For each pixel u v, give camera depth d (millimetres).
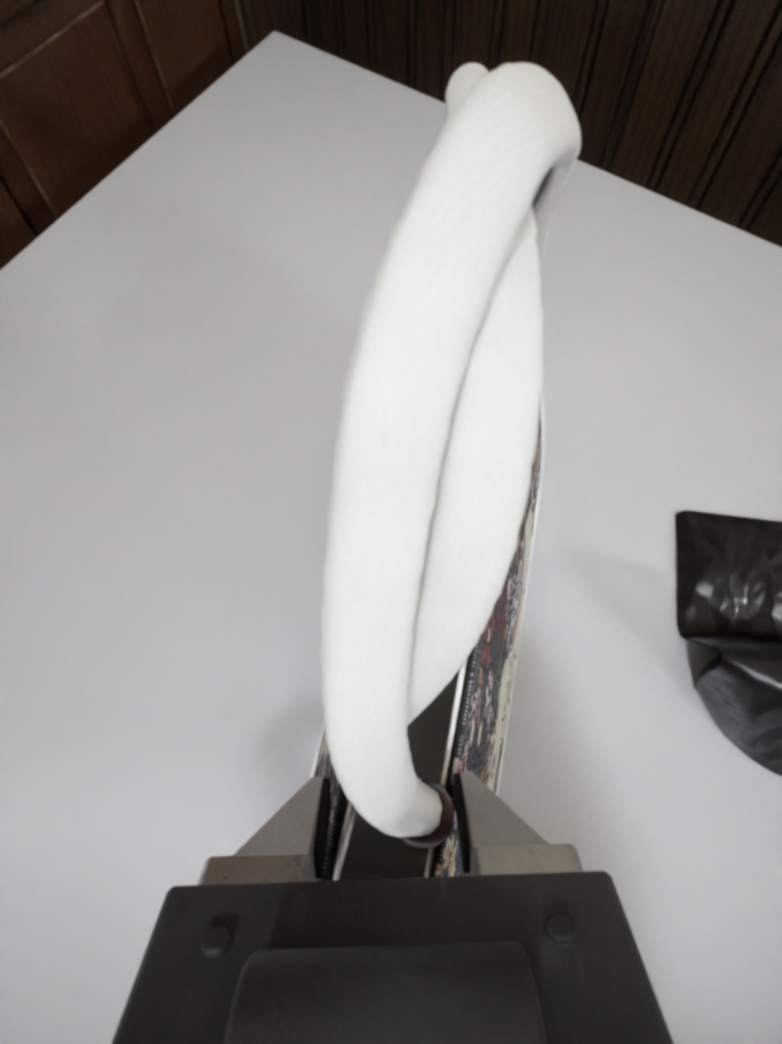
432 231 68
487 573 88
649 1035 114
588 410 481
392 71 764
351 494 74
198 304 523
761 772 385
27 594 432
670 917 357
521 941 132
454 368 70
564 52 633
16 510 456
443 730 392
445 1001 105
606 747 391
